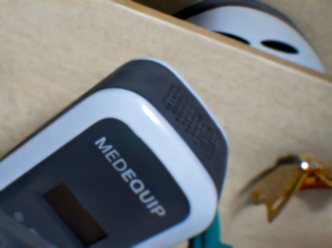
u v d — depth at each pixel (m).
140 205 0.165
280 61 0.313
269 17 0.629
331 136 0.324
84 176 0.170
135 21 0.312
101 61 0.330
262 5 0.657
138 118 0.157
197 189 0.157
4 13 0.327
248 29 0.602
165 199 0.160
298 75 0.308
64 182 0.174
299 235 0.367
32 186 0.180
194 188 0.157
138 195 0.164
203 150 0.166
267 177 0.334
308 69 0.317
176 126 0.161
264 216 0.365
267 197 0.321
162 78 0.179
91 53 0.328
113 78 0.174
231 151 0.344
